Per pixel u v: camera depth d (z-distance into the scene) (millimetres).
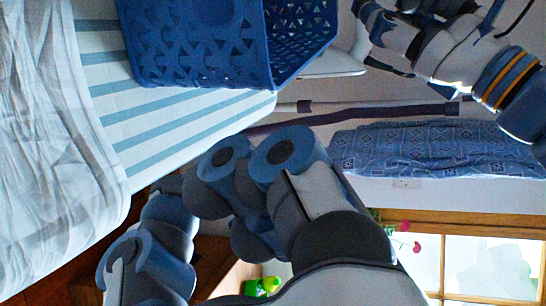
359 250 98
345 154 1108
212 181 142
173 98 405
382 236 103
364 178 1522
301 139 131
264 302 102
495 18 394
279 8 546
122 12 326
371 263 95
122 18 328
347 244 98
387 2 1338
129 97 344
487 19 395
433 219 1588
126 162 342
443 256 1633
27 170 253
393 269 96
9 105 242
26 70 251
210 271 1437
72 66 283
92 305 1406
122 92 336
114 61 327
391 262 102
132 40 334
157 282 150
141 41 333
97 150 302
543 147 389
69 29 280
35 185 258
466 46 399
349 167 1025
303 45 486
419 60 411
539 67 390
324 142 1528
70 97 281
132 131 349
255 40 301
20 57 247
